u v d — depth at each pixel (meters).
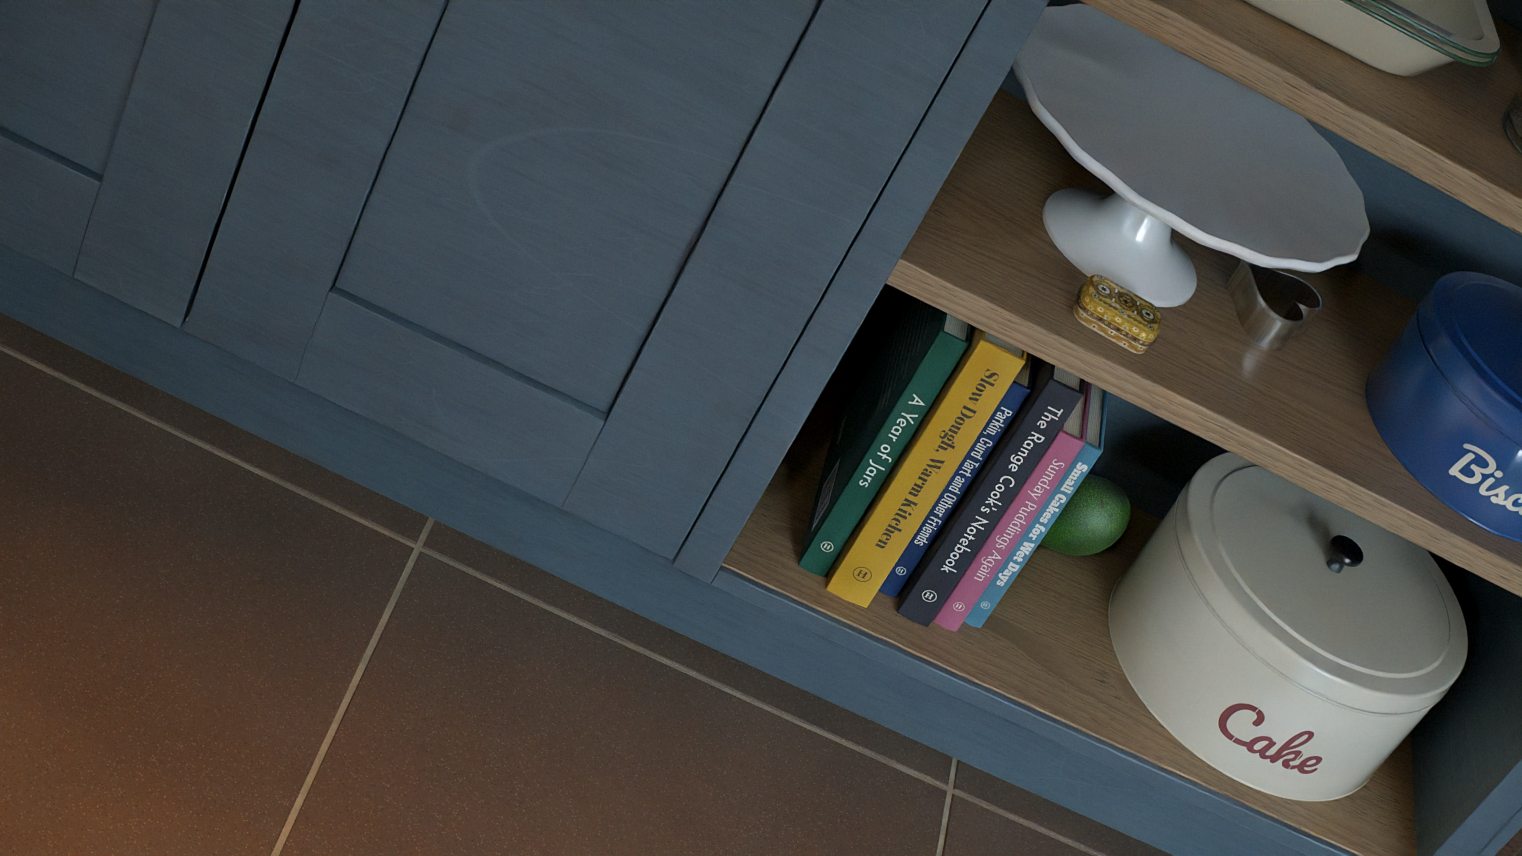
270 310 1.596
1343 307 1.718
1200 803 1.713
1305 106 1.384
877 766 1.770
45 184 1.567
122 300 1.614
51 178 1.564
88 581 1.569
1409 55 1.417
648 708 1.714
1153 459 1.910
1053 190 1.655
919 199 1.462
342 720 1.578
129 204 1.565
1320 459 1.538
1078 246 1.592
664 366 1.566
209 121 1.515
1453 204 1.727
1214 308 1.628
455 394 1.610
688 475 1.615
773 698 1.778
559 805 1.606
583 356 1.582
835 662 1.777
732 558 1.674
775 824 1.680
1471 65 1.398
